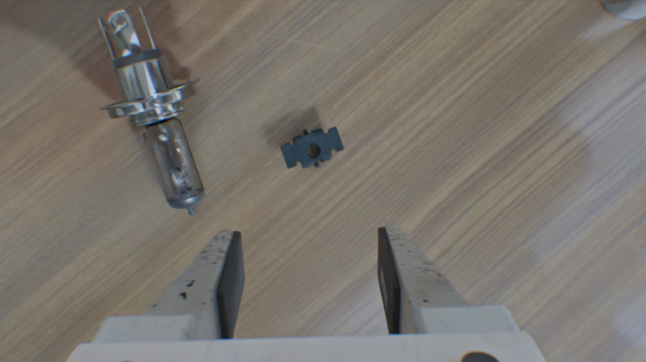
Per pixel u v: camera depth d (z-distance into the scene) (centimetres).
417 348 8.5
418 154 26.3
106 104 24.9
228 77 25.5
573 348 26.9
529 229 26.8
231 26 25.5
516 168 26.7
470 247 26.5
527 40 26.8
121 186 25.0
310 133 24.7
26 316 24.6
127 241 25.0
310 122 25.8
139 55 21.7
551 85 26.9
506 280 26.7
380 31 26.2
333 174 25.9
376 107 26.1
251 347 8.6
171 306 11.7
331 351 8.4
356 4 26.1
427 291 12.0
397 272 13.3
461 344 8.5
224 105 25.4
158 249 25.1
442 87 26.4
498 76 26.7
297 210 25.7
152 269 25.1
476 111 26.6
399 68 26.2
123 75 21.8
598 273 27.1
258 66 25.6
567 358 26.9
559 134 27.0
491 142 26.6
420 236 26.3
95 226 24.9
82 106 24.9
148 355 8.5
